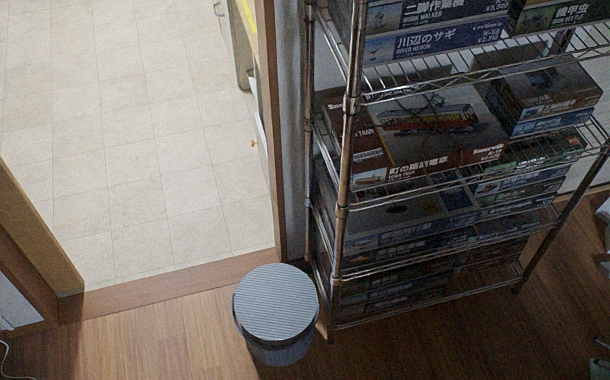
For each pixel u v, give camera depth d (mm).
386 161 1323
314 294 1843
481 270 2031
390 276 1758
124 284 2174
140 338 2046
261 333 1767
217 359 1996
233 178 2477
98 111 2731
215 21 3134
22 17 3176
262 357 1935
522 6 1088
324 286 2004
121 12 3193
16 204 1709
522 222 1827
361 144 1355
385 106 1429
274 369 1973
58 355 2012
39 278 1984
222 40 3036
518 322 2065
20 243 1858
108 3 3244
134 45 3020
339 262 1550
